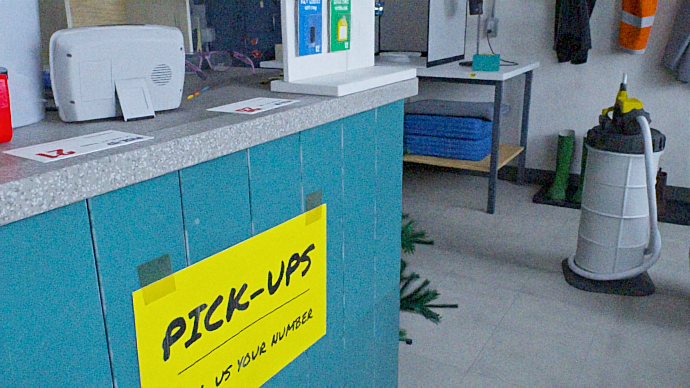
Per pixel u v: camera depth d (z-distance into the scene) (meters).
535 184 3.735
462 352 1.941
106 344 0.637
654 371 1.833
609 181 2.253
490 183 3.170
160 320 0.698
